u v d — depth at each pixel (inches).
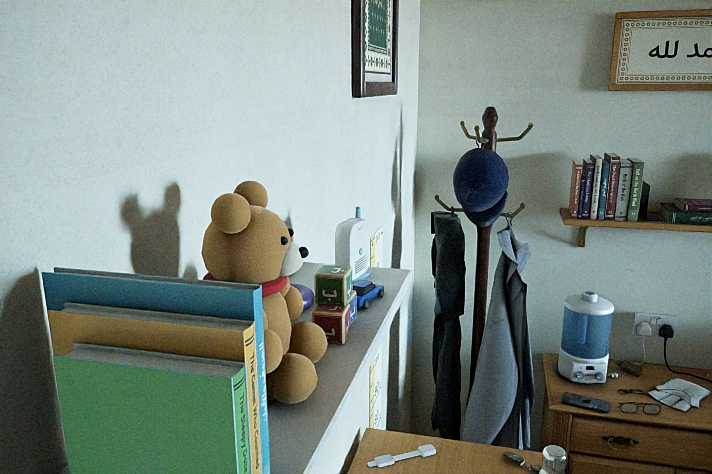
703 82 78.68
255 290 15.20
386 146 67.73
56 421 18.46
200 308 15.66
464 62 86.25
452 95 87.84
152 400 14.59
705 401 78.61
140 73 21.62
